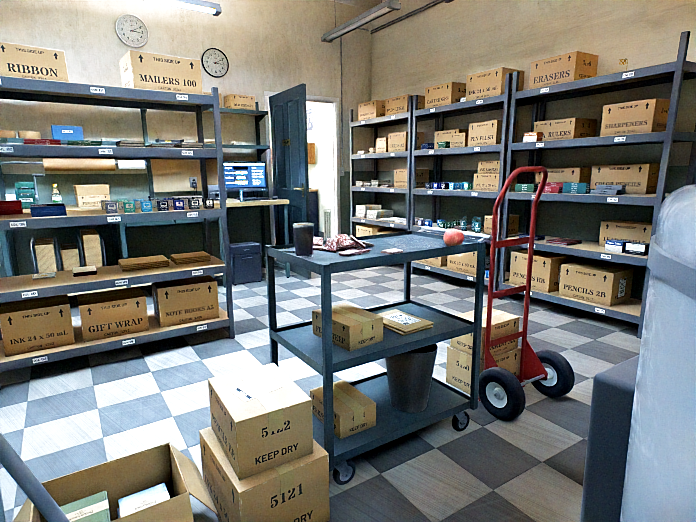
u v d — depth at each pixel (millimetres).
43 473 1844
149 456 1587
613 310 3317
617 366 376
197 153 2916
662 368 249
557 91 3476
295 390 1534
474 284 4714
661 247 264
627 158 3537
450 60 4916
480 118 4666
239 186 5097
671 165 3301
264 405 1438
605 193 3307
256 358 2913
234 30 5052
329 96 5826
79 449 1994
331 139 6064
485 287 4590
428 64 5199
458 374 2449
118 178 4672
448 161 5110
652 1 3293
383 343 1795
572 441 2002
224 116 5146
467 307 3933
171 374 2704
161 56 2765
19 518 1363
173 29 4722
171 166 4881
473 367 1981
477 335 1943
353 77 5972
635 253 3204
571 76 3433
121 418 2233
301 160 4816
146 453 1579
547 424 2133
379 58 5930
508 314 2474
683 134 2975
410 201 5101
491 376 2160
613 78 3135
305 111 4657
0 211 2710
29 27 4104
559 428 2100
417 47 5317
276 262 5307
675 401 232
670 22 3216
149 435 2084
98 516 1376
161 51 4695
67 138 4128
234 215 5403
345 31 4633
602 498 373
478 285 1899
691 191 254
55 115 4305
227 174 5014
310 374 2673
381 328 1807
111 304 2855
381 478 1771
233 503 1398
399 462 1864
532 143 3701
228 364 2829
